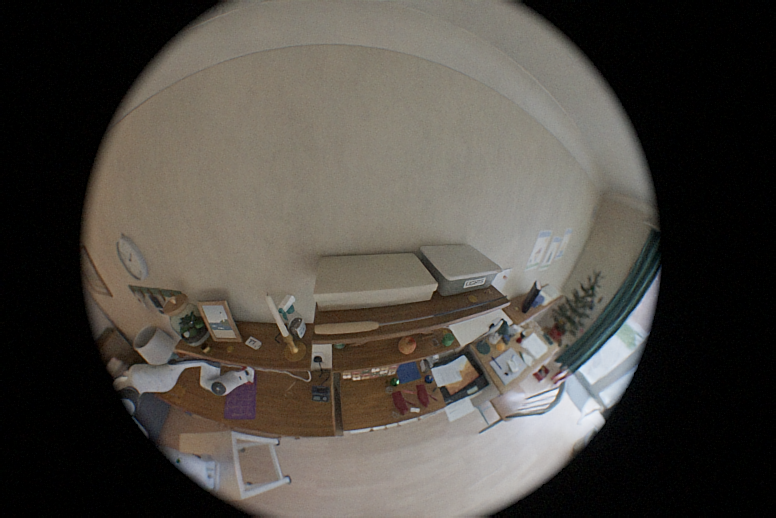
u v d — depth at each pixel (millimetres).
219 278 472
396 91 313
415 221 507
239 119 272
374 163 404
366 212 467
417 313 380
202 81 172
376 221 485
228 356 418
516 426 707
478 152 422
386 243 526
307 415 591
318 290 354
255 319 594
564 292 1322
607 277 723
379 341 664
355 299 368
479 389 764
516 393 785
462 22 135
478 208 523
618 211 557
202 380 369
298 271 519
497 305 389
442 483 449
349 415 623
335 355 588
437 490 402
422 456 702
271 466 507
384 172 420
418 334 697
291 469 533
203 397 468
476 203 512
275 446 679
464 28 152
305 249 487
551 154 446
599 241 839
